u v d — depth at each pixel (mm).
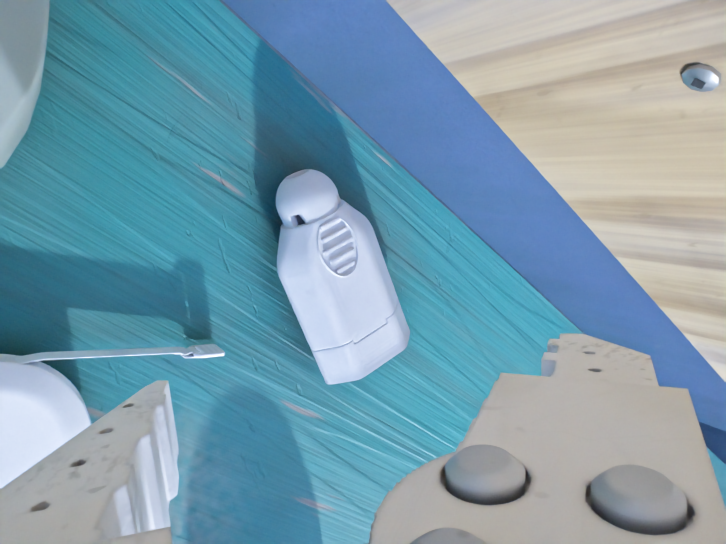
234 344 201
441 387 254
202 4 179
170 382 191
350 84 1183
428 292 243
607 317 1748
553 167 187
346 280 196
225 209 192
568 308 1646
